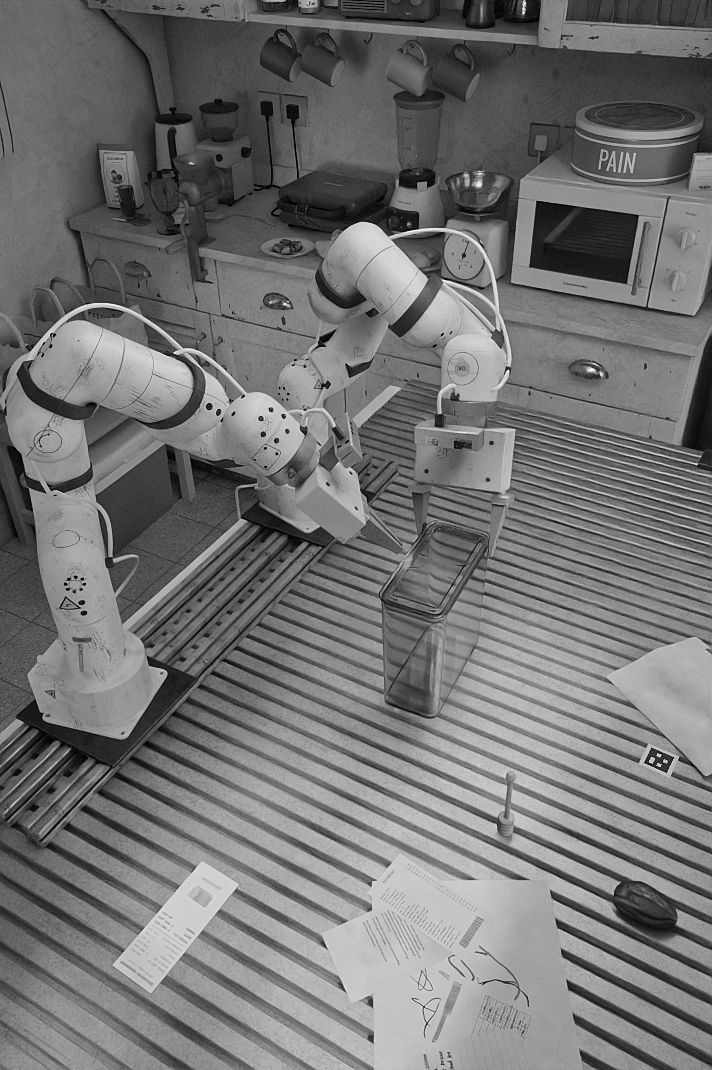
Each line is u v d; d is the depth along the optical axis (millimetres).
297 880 1100
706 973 1019
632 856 1118
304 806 1181
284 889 1097
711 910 1063
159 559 2894
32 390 963
